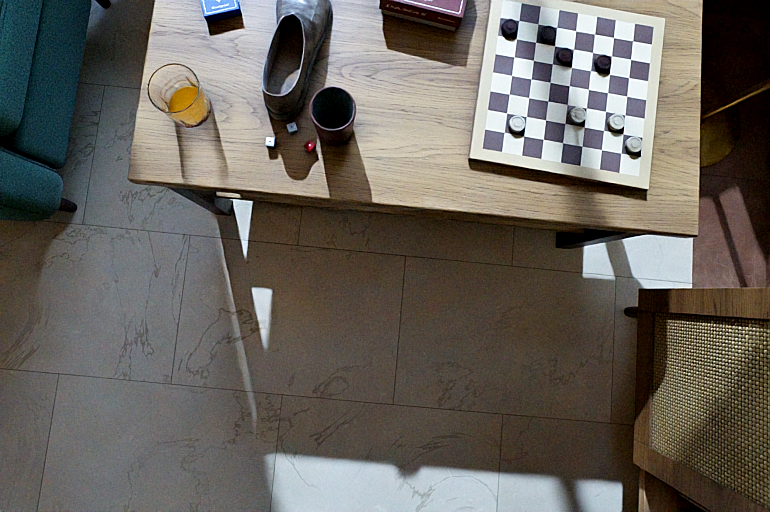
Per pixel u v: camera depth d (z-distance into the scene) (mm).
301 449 1170
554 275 1238
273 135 789
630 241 1254
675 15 838
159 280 1200
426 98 805
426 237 1236
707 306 875
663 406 977
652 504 1031
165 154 779
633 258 1250
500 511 1171
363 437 1178
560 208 794
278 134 790
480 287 1227
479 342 1213
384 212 1079
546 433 1195
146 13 1272
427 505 1167
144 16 1271
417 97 805
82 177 1220
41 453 1147
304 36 736
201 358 1184
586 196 798
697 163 811
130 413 1164
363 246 1228
